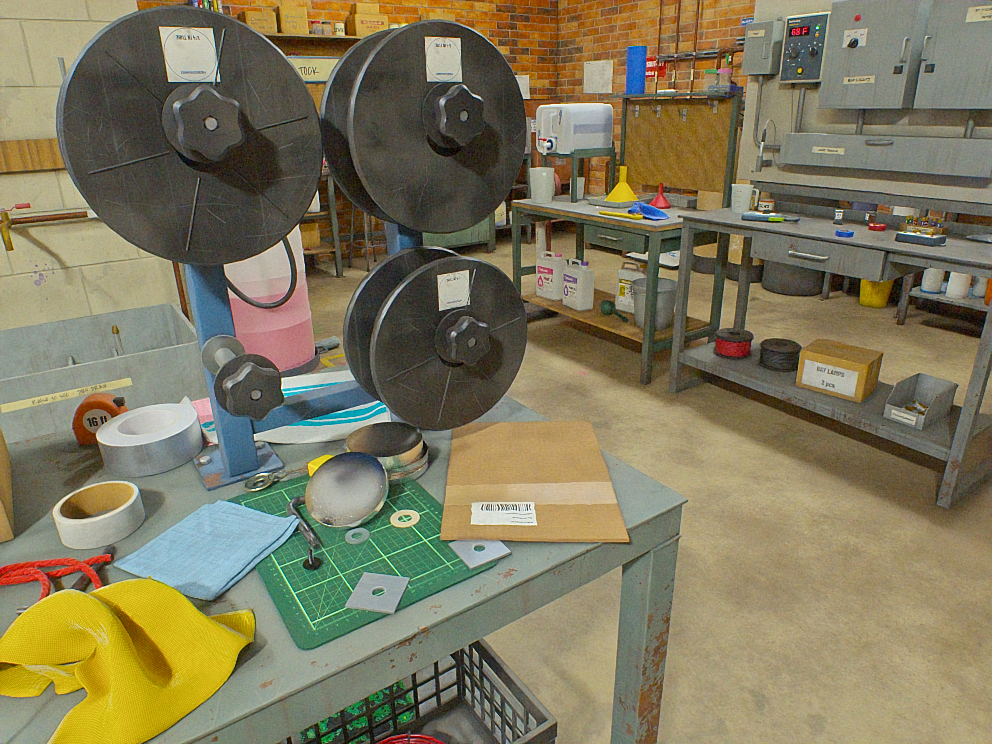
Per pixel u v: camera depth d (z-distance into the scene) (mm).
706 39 5368
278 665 568
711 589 1886
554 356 3685
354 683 585
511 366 928
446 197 789
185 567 687
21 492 838
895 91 2330
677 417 2936
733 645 1686
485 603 653
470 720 1268
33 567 686
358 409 1043
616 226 3207
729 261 5206
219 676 553
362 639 596
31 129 2150
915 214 4103
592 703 1531
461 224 812
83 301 2388
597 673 1613
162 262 2501
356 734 1174
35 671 550
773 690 1551
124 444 855
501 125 803
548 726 992
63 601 542
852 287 4828
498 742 1202
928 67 2216
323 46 5509
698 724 1470
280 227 688
